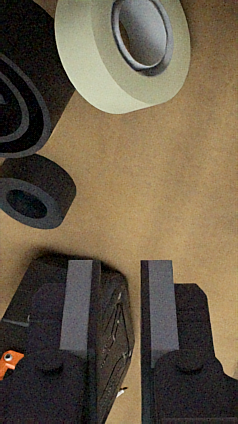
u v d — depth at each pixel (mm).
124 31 428
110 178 521
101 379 597
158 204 525
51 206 529
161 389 173
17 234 605
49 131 450
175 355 182
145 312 196
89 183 532
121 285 589
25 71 423
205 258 551
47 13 436
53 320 201
